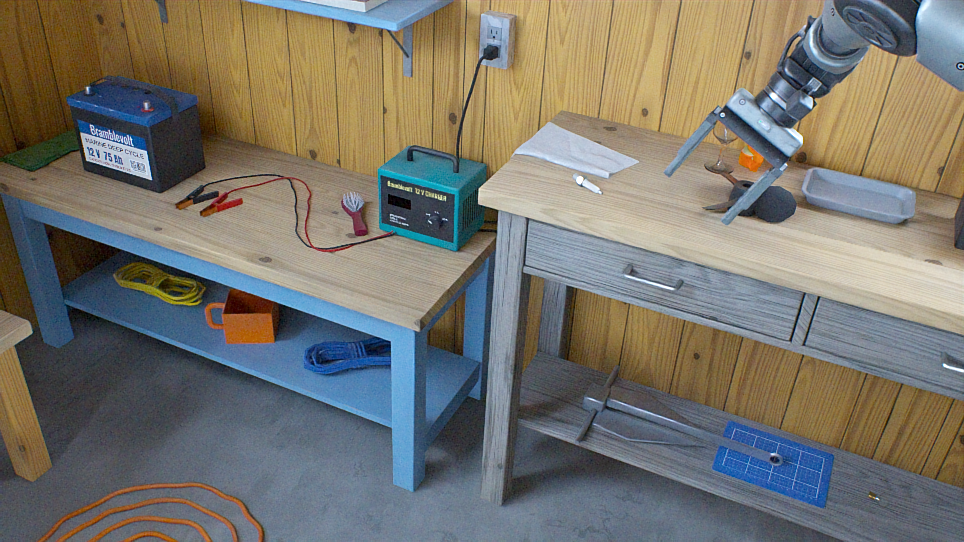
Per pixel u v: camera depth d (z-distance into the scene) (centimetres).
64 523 198.9
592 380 213.1
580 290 218.8
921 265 146.5
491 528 203.4
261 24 221.9
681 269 156.1
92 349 251.6
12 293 248.0
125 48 247.0
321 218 210.1
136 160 214.0
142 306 246.9
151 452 218.7
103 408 231.2
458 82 204.9
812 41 104.0
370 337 239.7
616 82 187.8
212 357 230.8
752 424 202.4
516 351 183.7
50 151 230.4
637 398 206.7
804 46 107.6
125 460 216.0
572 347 228.9
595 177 168.7
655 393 210.1
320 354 228.9
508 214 166.3
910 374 146.7
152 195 215.8
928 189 170.4
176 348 253.7
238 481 212.0
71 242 262.8
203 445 221.5
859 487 187.1
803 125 174.9
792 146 113.9
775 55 170.7
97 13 245.1
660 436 196.3
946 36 75.6
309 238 202.0
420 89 210.5
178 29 234.9
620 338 220.6
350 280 188.2
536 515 207.3
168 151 214.6
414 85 210.7
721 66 176.3
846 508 181.9
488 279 219.0
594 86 190.5
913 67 161.1
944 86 160.4
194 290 247.0
